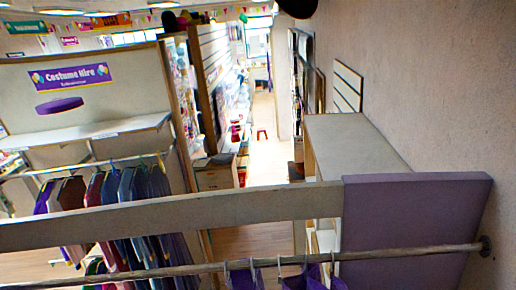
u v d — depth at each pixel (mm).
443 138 784
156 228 618
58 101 1990
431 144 857
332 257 627
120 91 2131
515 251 551
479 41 582
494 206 604
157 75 2092
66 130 2176
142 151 2433
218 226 628
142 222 607
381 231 661
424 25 799
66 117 2199
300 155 3711
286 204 608
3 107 2118
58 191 2147
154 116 2180
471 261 712
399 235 670
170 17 3334
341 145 1195
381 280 749
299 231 3455
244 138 5676
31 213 4803
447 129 757
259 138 7209
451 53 688
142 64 2037
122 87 2115
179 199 585
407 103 988
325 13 2306
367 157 1097
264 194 591
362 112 1564
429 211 635
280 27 5617
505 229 575
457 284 775
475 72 608
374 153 1124
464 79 651
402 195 609
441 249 637
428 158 887
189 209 598
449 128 746
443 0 692
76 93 2105
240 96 6678
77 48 8720
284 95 6451
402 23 939
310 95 3845
